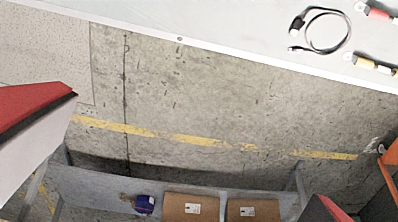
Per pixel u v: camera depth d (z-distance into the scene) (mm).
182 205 1541
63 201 1318
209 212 1609
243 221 1683
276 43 460
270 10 420
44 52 998
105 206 1474
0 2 749
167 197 1521
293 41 467
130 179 1396
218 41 423
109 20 337
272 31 444
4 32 831
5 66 918
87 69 1154
